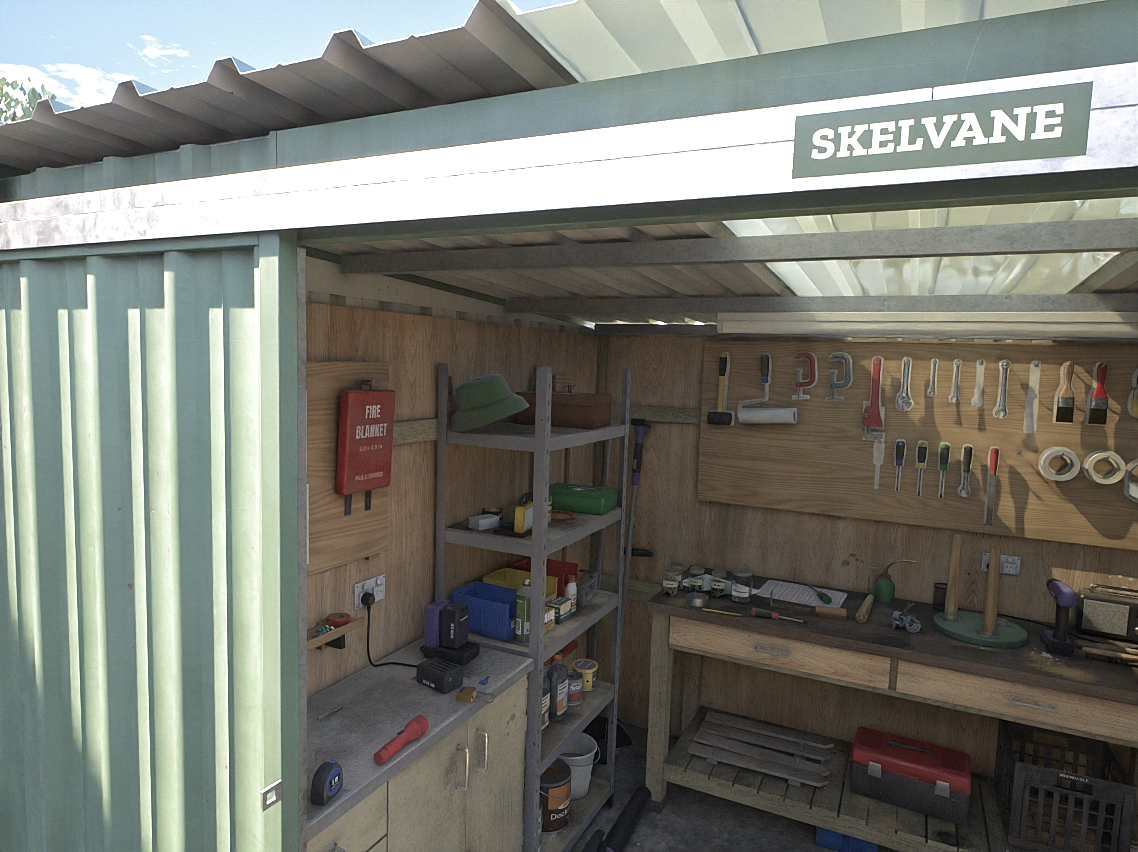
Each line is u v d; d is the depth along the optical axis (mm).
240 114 942
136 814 1109
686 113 673
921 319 2068
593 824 2813
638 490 3476
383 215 777
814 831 2814
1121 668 2323
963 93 530
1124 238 1178
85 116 981
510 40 736
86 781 1164
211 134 1048
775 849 2701
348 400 1865
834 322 2175
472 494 2588
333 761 1493
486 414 2249
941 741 2956
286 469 898
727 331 2330
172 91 877
